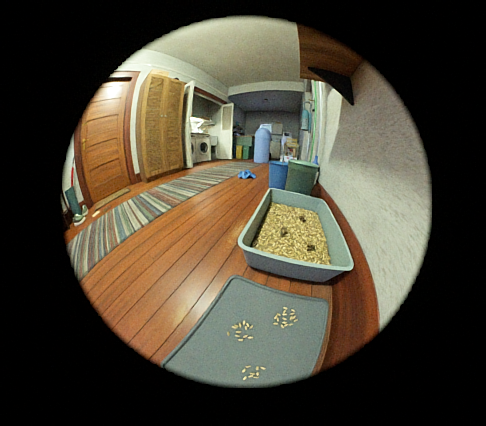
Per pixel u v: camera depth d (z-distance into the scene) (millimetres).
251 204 740
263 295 239
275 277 297
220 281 278
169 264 294
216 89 1977
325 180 644
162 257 311
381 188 136
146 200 698
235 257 370
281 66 1094
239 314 184
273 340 109
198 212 619
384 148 102
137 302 115
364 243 175
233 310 194
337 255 260
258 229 456
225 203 736
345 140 340
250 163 2610
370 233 160
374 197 167
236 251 396
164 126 1092
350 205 303
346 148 341
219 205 707
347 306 104
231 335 125
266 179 1335
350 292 128
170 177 1380
